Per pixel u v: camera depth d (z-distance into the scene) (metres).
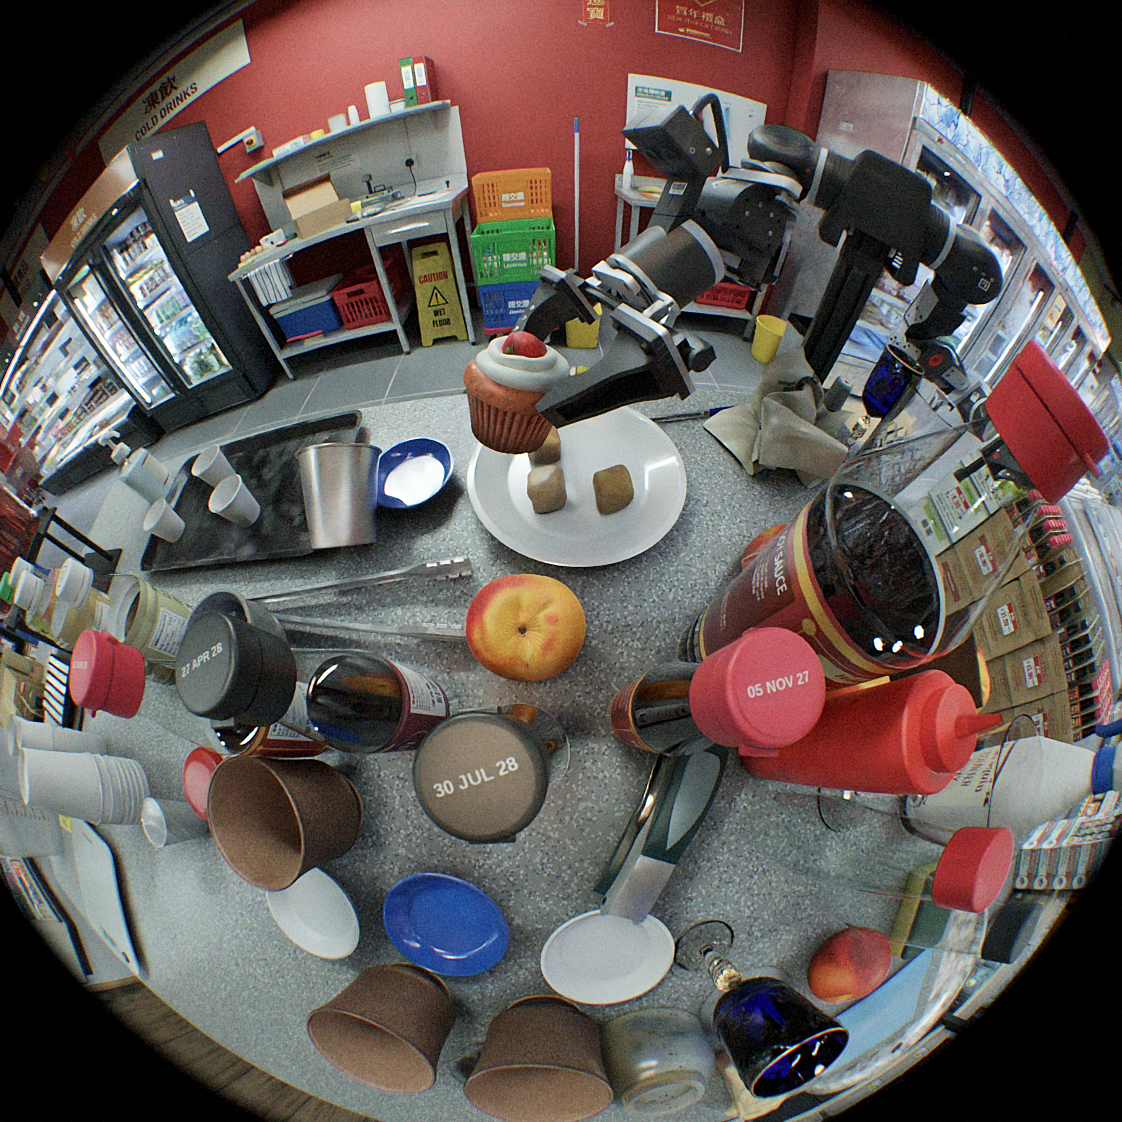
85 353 1.255
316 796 0.157
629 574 0.292
